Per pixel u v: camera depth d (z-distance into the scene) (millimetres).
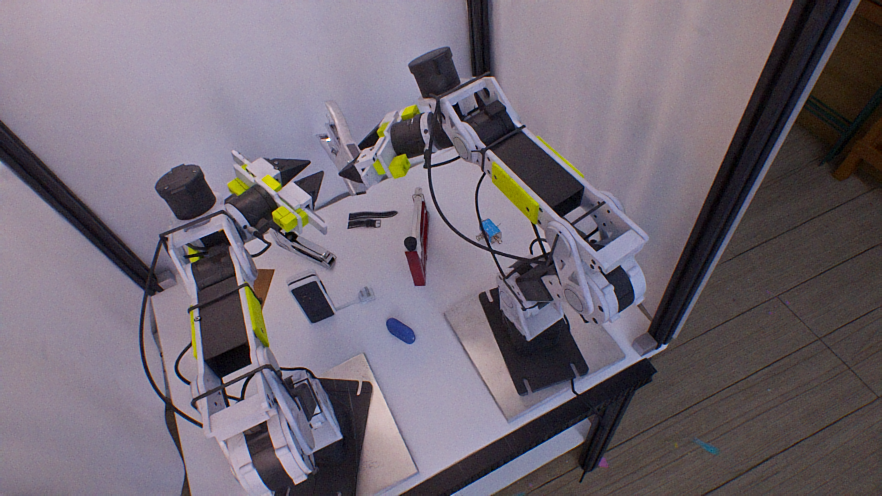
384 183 1275
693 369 1844
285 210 782
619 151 854
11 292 716
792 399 1746
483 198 1209
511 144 672
